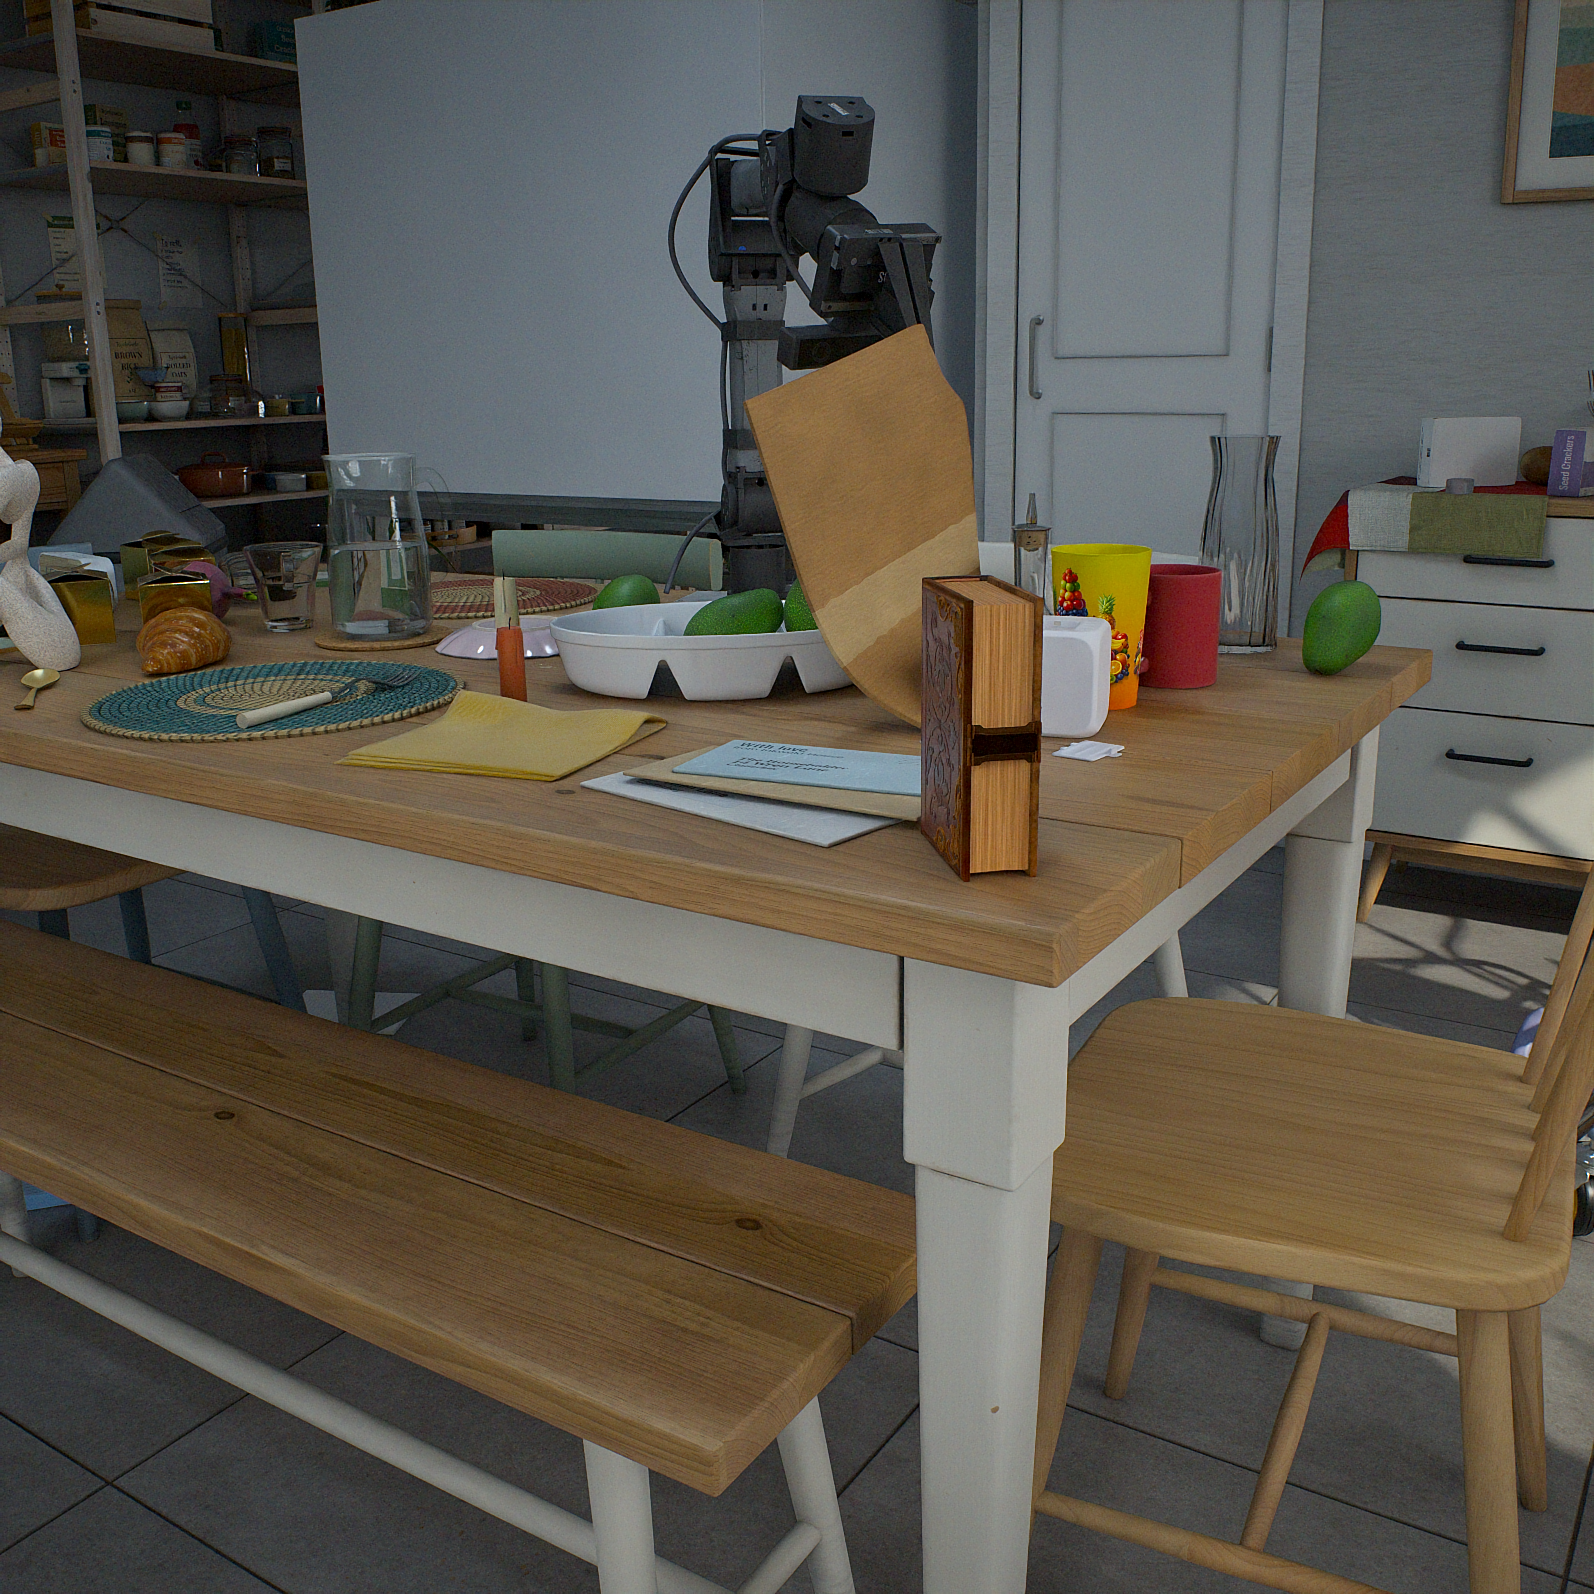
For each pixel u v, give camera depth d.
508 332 3.381
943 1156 0.872
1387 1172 1.112
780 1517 1.408
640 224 3.129
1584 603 2.528
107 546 3.725
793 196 1.308
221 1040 1.369
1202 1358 1.625
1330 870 1.481
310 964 2.771
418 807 0.994
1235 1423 1.522
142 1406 1.570
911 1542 1.374
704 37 2.950
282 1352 1.659
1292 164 3.019
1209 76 3.079
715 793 1.003
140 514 3.720
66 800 1.302
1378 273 2.990
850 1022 0.896
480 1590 1.325
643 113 3.064
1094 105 3.219
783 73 2.958
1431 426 2.724
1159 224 3.203
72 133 3.845
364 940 2.038
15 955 1.580
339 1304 0.992
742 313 1.601
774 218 1.330
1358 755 1.440
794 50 2.979
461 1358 0.936
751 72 2.913
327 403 3.740
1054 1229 1.879
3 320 4.199
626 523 3.344
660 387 3.194
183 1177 1.132
